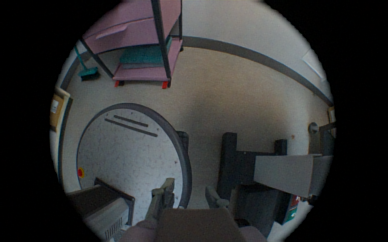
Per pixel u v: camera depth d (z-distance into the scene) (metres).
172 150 0.326
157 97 0.646
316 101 0.779
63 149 0.512
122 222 0.209
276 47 0.551
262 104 0.682
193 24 0.548
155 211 0.068
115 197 0.246
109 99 0.628
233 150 0.524
